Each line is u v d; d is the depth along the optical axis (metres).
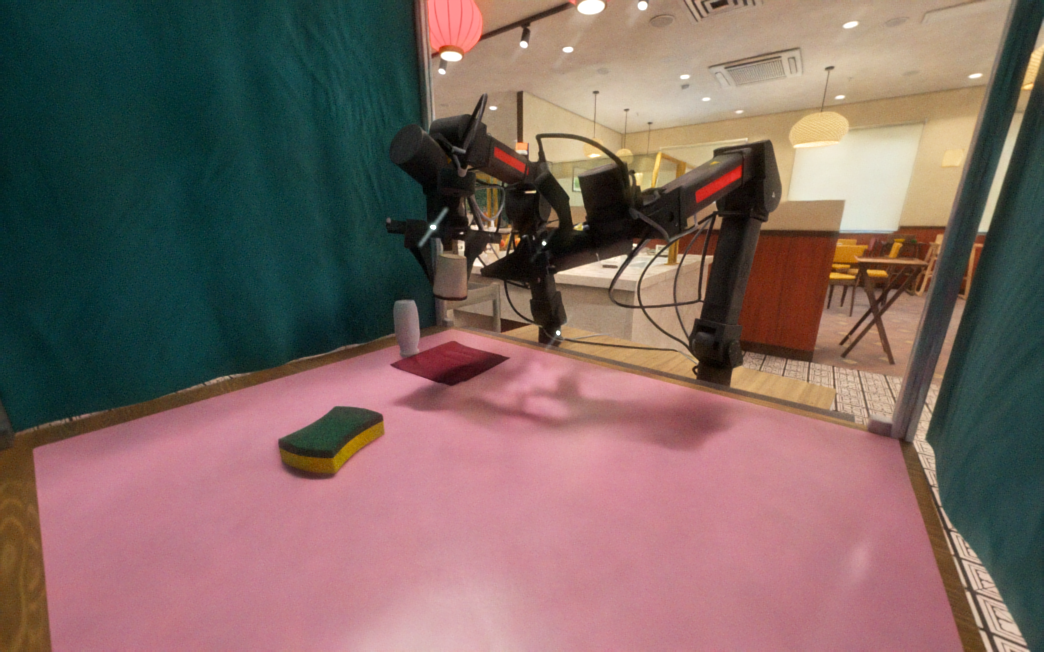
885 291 3.235
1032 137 0.342
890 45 4.180
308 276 0.694
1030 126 0.348
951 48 4.250
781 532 0.315
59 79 0.441
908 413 0.443
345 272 0.752
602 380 0.614
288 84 0.623
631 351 0.977
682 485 0.371
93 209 0.476
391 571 0.279
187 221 0.561
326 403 0.535
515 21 2.811
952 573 0.279
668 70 4.884
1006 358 0.288
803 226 2.932
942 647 0.230
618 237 0.487
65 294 0.473
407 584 0.269
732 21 2.807
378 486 0.369
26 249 0.447
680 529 0.318
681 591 0.265
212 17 0.536
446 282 0.523
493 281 1.760
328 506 0.343
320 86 0.663
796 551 0.297
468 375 0.627
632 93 5.769
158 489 0.364
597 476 0.383
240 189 0.591
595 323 1.491
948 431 0.379
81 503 0.346
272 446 0.433
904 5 3.404
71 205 0.462
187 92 0.531
